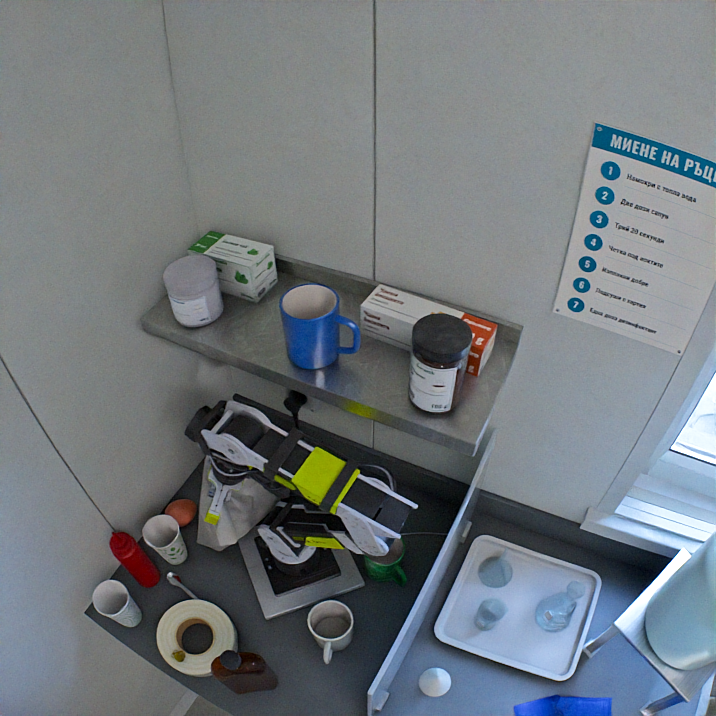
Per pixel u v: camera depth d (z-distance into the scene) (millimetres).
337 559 1074
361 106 684
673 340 684
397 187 748
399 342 806
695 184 533
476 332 755
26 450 749
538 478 1018
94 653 1026
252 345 821
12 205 601
